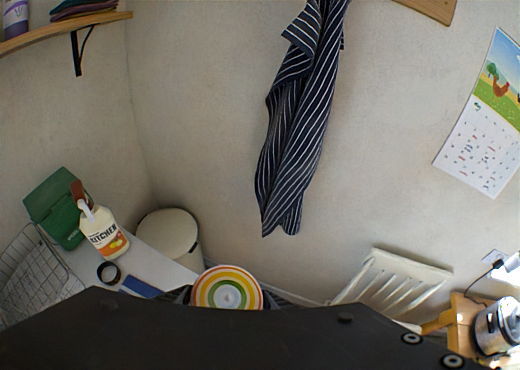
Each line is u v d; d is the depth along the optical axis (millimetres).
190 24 443
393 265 624
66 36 308
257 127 585
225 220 936
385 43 336
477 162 378
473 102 309
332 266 873
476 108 312
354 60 387
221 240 1073
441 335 1031
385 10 291
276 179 543
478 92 289
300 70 359
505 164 332
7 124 238
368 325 58
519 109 240
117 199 791
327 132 519
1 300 194
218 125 627
